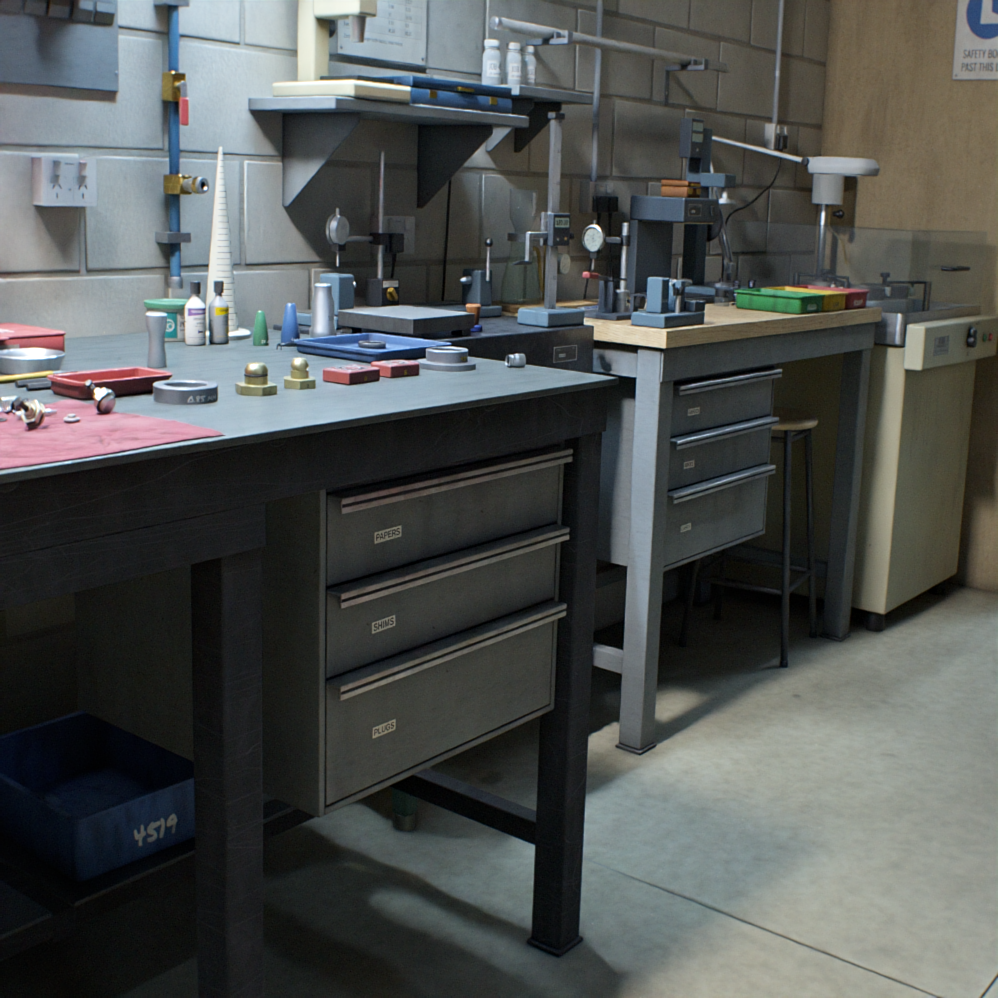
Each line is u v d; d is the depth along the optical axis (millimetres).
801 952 2417
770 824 2915
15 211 2420
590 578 2290
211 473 1596
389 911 2509
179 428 1623
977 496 4735
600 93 3796
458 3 3276
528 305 3365
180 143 2687
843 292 3833
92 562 1479
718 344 3272
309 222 2991
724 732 3412
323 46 2844
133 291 2648
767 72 4542
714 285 3992
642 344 3093
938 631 4281
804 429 4026
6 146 2389
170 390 1805
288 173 2897
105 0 2497
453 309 3077
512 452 2107
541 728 2340
